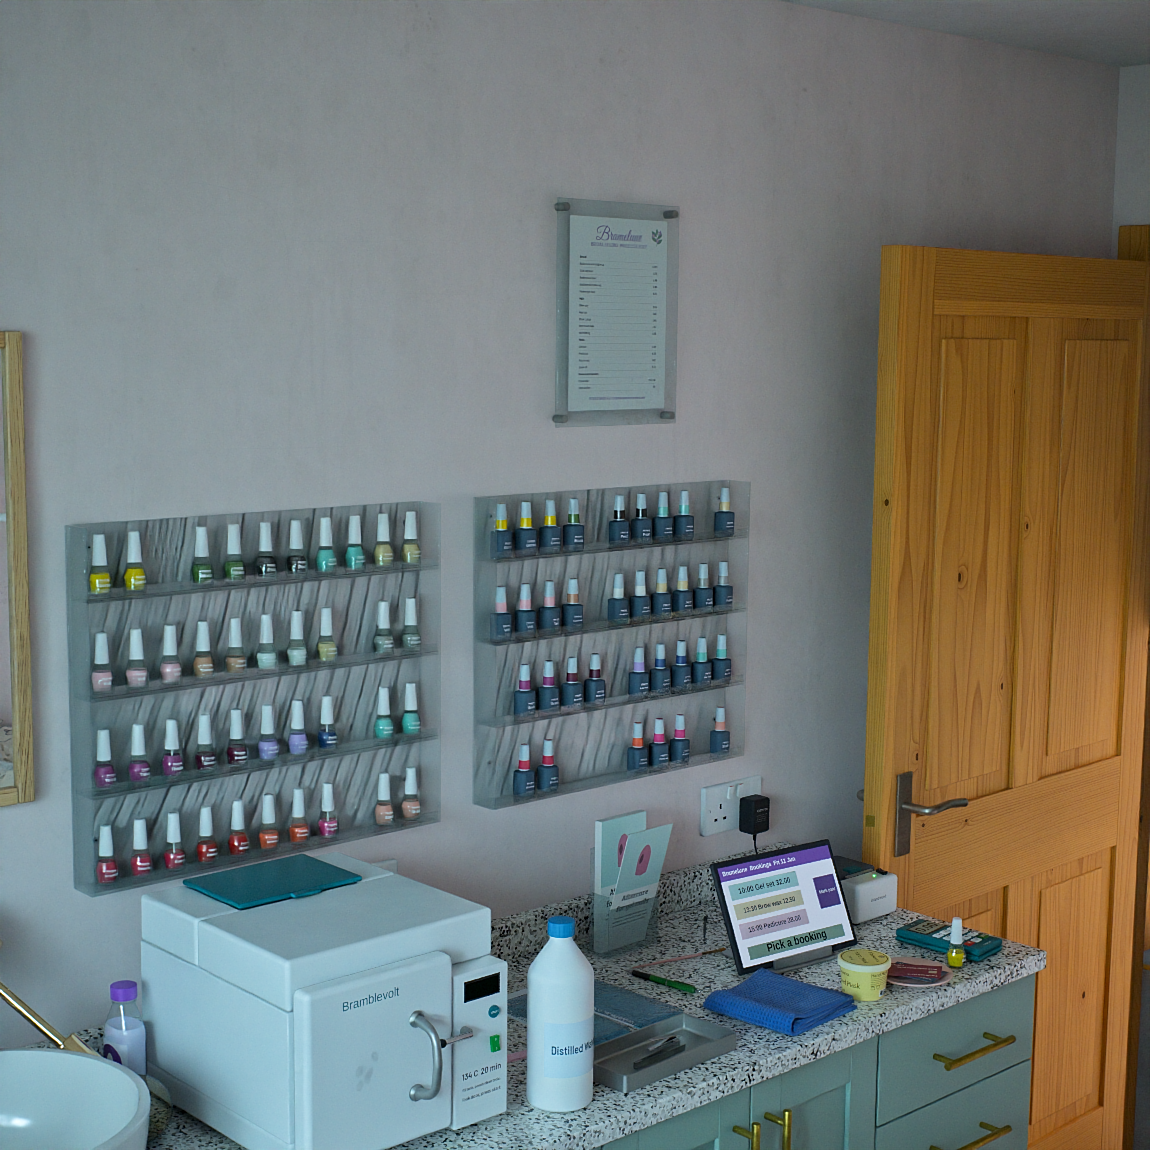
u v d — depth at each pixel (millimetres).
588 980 2275
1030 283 3362
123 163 2293
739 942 2768
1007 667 3456
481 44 2654
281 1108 2076
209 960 2168
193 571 2391
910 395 3134
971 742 3386
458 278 2670
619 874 2813
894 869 3243
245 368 2443
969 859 3412
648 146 2900
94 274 2282
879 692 3180
